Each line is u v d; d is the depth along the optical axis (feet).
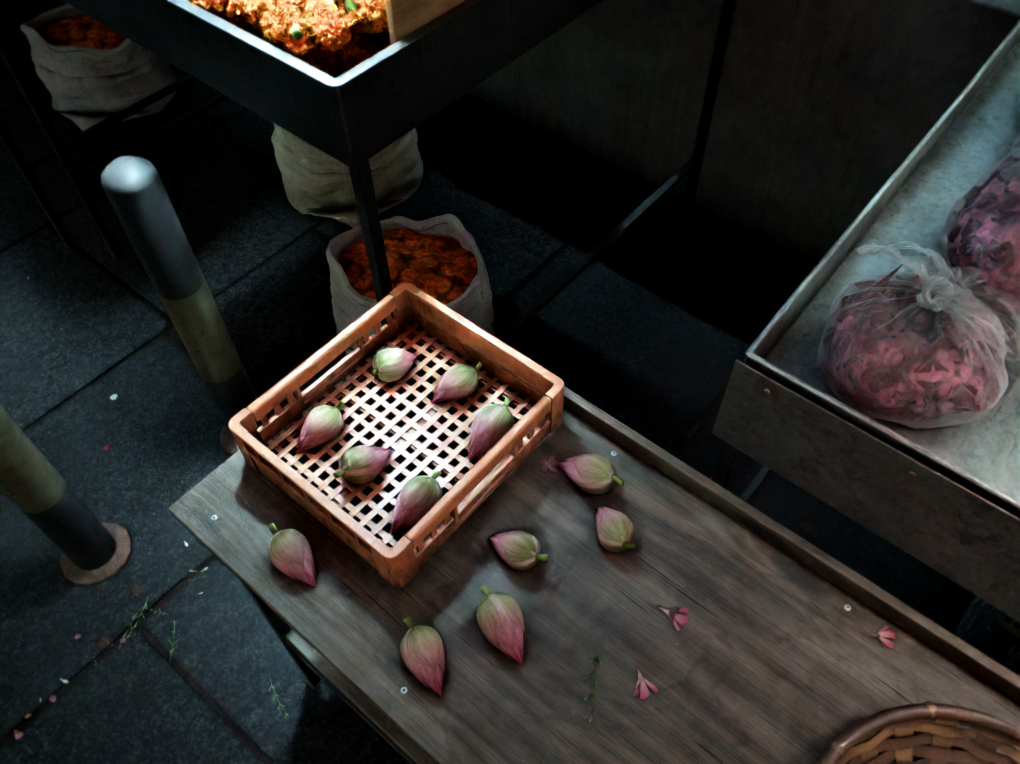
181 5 3.594
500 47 3.950
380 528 3.394
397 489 3.506
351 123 3.425
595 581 3.287
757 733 2.932
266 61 3.483
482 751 2.902
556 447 3.677
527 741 2.921
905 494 2.901
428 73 3.641
